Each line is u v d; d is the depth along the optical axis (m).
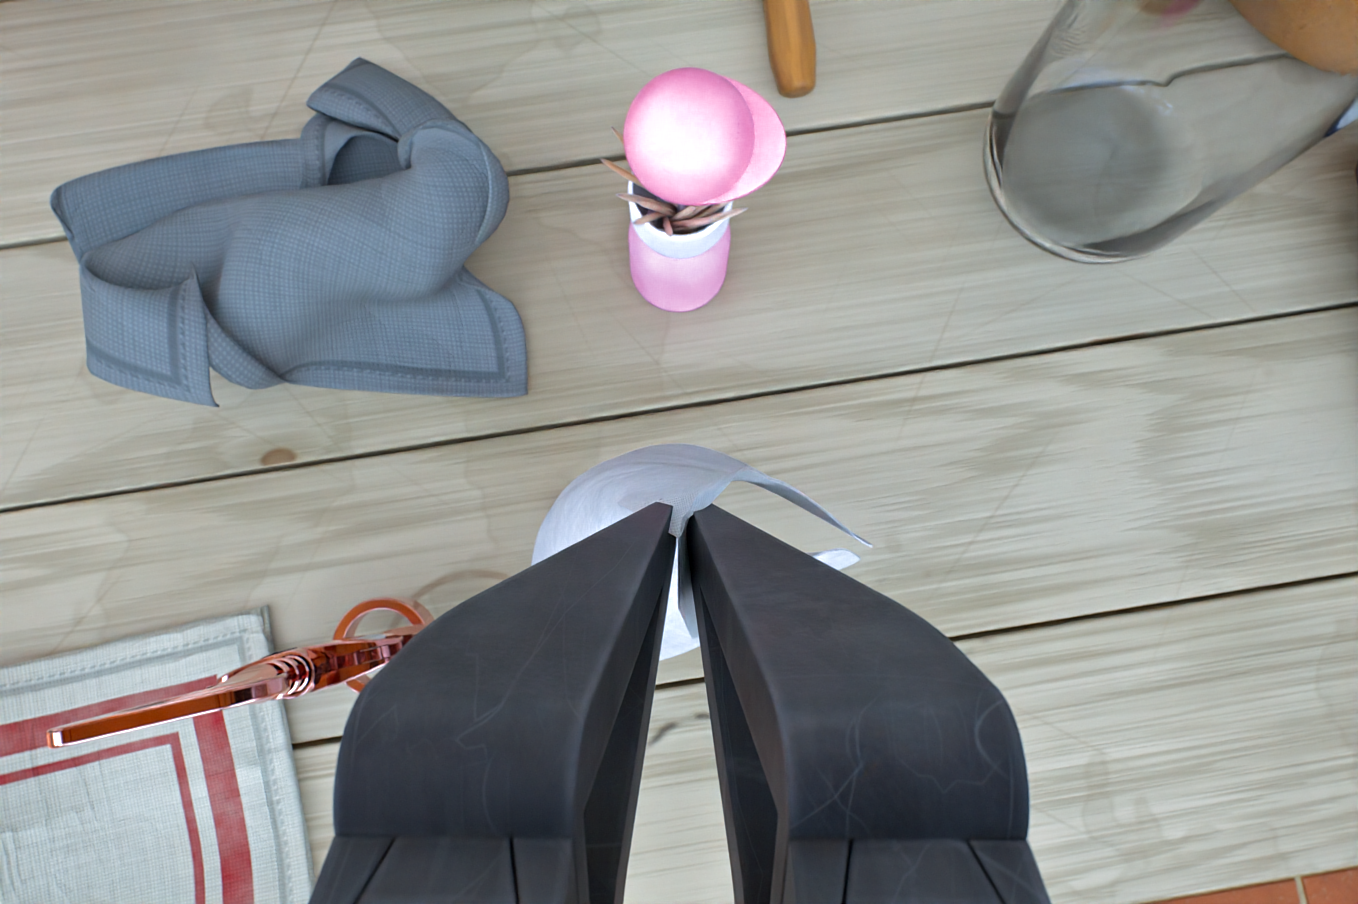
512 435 0.375
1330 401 0.379
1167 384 0.379
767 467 0.373
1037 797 0.358
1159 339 0.382
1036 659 0.365
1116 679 0.364
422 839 0.070
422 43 0.393
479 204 0.322
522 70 0.392
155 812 0.349
